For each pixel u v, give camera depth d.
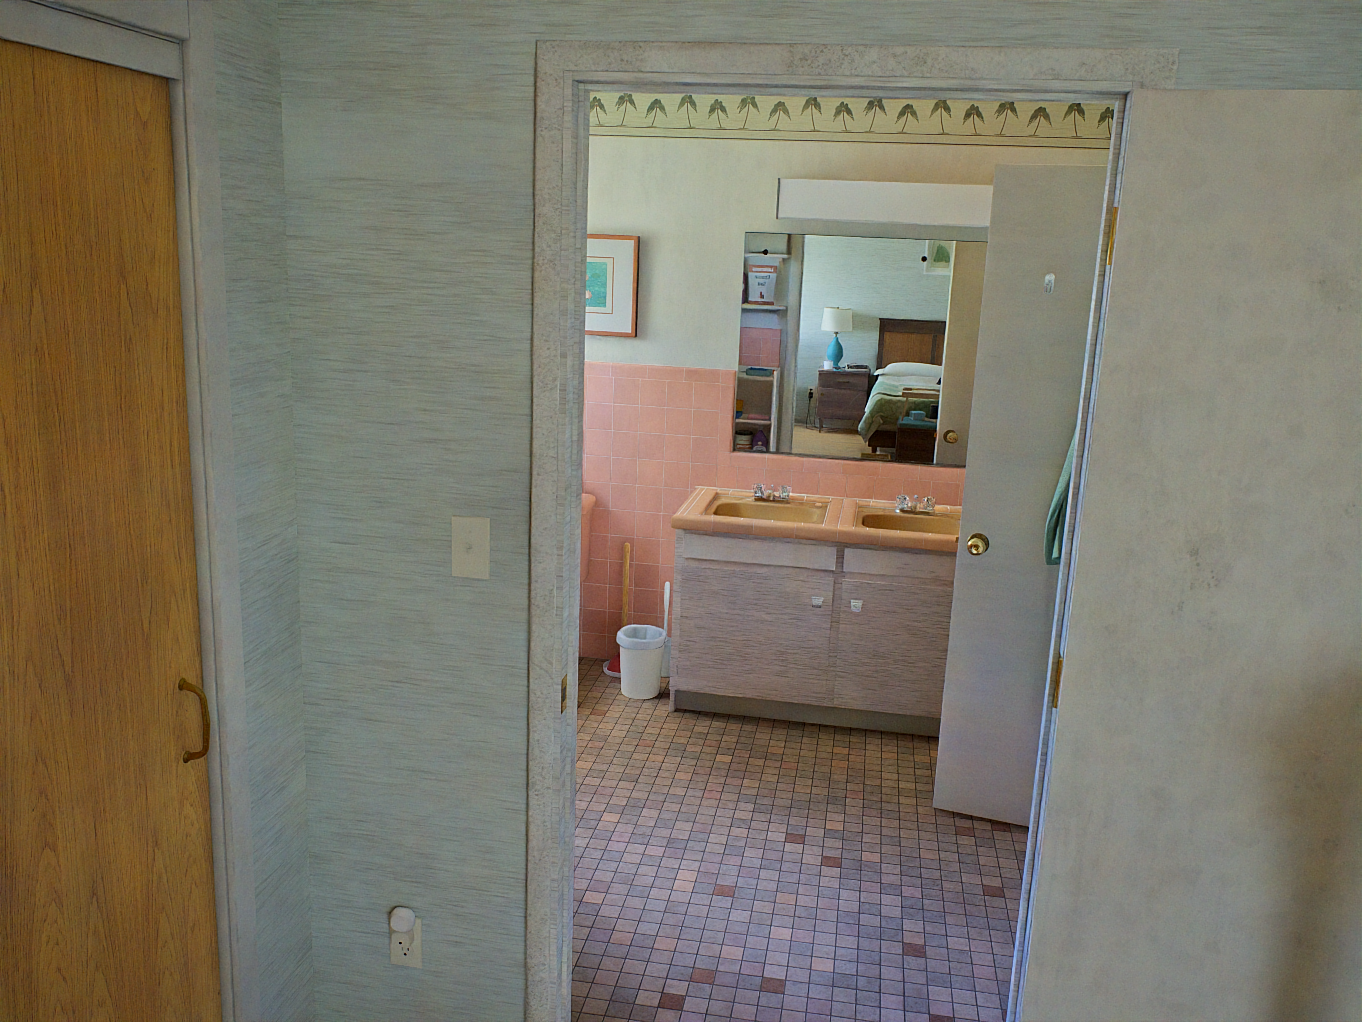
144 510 1.766
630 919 3.073
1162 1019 2.028
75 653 1.637
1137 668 1.917
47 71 1.496
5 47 1.423
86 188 1.584
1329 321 1.730
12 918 1.555
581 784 3.820
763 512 4.551
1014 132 4.244
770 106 4.375
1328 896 1.902
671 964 2.890
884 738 4.278
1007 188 3.284
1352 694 1.827
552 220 1.977
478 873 2.297
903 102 4.289
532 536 2.105
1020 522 3.457
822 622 4.222
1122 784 1.964
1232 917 1.956
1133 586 1.892
